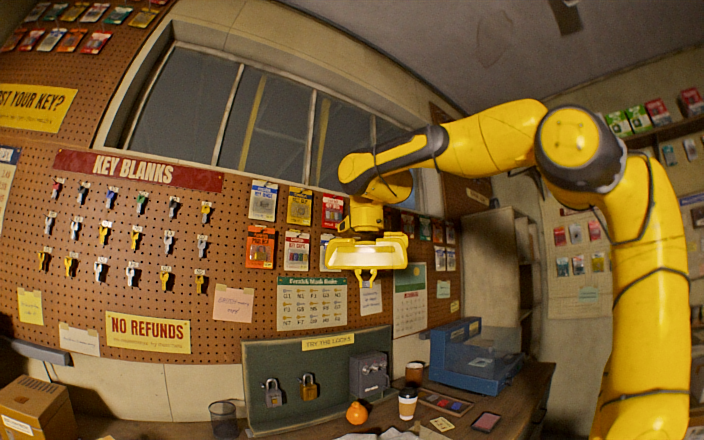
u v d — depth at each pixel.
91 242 0.416
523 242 1.368
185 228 0.599
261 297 0.698
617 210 0.171
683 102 0.425
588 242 1.199
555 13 0.758
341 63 1.128
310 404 0.651
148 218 0.535
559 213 1.416
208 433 0.443
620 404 0.092
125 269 0.474
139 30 0.515
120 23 0.458
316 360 0.702
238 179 0.720
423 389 0.814
